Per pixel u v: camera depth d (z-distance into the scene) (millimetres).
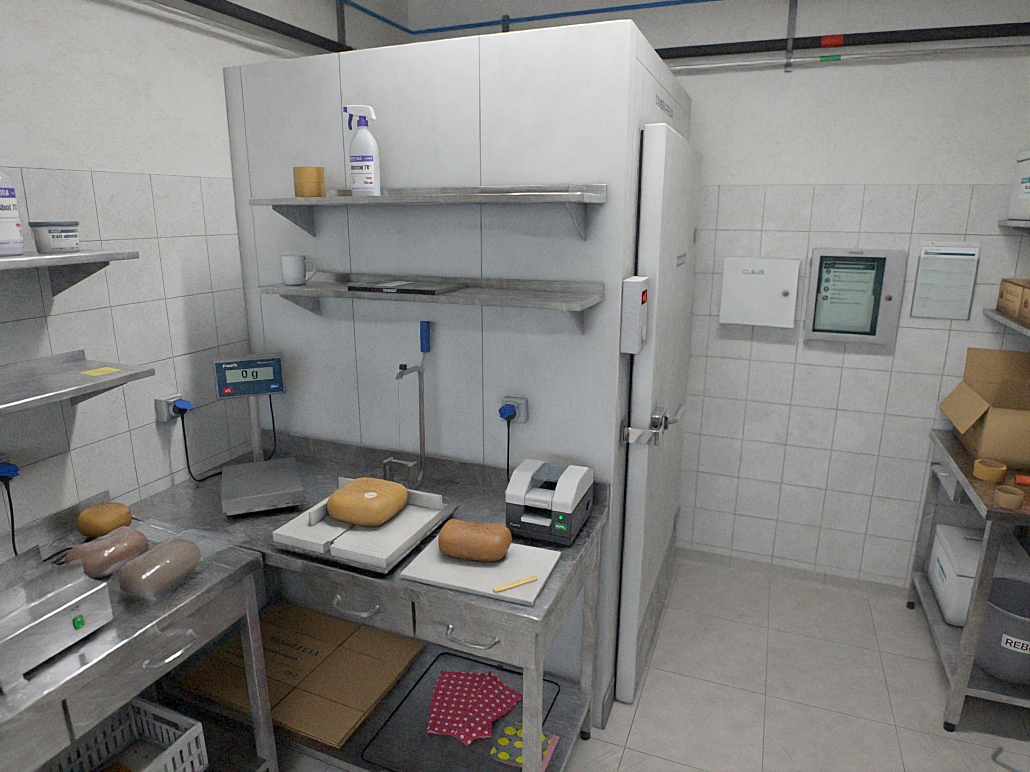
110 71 1859
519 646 1545
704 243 2995
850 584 3100
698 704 2399
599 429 2015
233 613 1718
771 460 3110
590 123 1808
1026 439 2303
